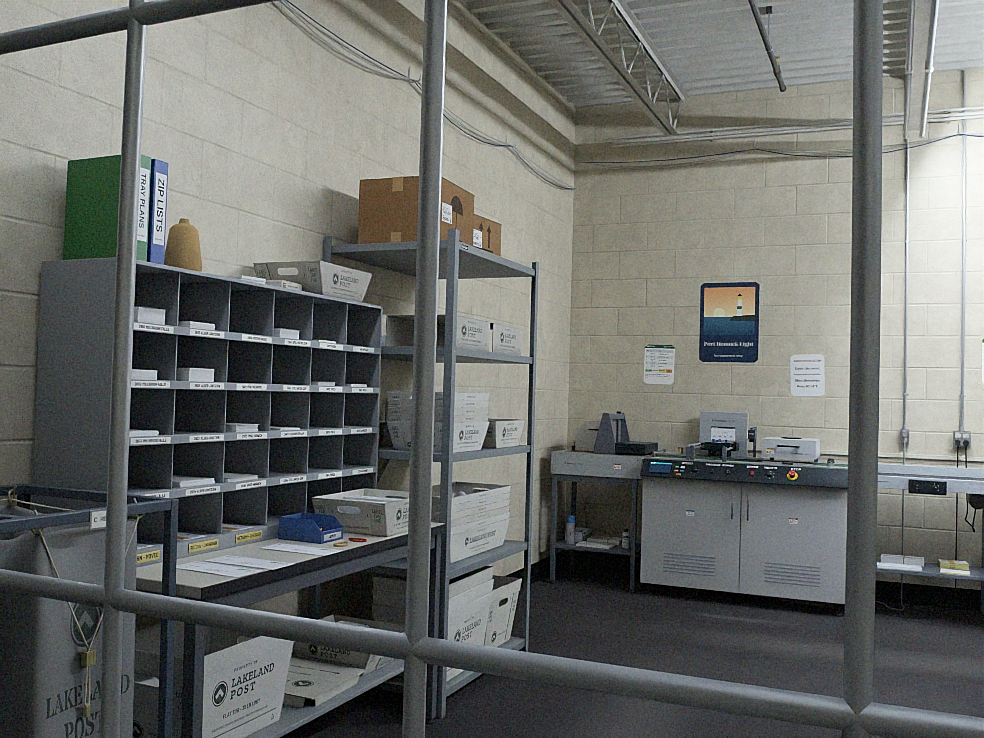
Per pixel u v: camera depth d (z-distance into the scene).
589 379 6.684
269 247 3.510
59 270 2.516
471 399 3.795
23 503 2.451
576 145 6.794
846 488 5.290
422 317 0.166
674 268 6.459
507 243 5.653
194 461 2.872
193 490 2.680
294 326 3.276
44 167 2.568
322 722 3.444
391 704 3.668
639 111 6.606
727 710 0.142
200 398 2.871
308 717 2.798
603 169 6.701
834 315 6.010
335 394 3.458
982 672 4.291
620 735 3.398
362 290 3.550
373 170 4.198
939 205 5.774
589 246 6.723
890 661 4.453
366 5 4.119
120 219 0.197
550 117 6.321
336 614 3.968
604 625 5.041
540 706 3.696
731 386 6.266
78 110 2.673
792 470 5.439
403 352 3.658
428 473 0.165
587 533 6.359
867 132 0.136
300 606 3.725
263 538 2.984
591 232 6.720
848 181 6.004
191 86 3.104
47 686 1.960
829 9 4.931
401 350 3.662
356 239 4.075
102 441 2.425
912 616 5.414
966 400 5.669
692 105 6.449
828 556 5.371
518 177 5.802
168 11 0.194
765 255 6.206
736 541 5.591
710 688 0.142
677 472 5.718
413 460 0.166
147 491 2.549
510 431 4.180
